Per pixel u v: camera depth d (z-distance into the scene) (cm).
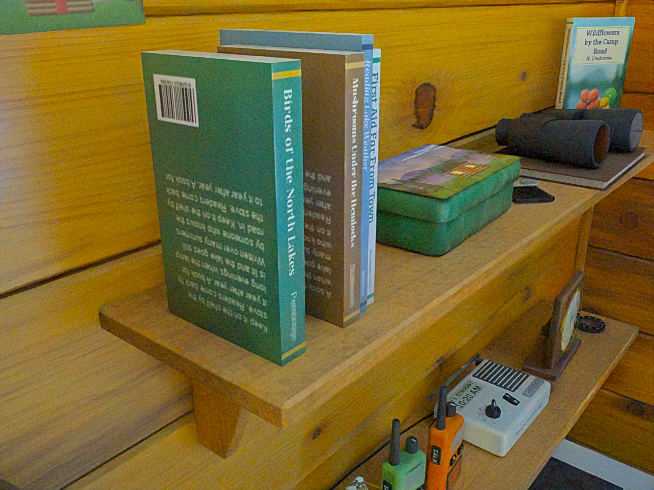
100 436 51.7
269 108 34.3
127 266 49.8
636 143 89.0
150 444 56.4
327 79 39.3
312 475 79.0
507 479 83.6
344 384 41.1
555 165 82.3
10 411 44.9
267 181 36.1
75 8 41.4
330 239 43.2
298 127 36.1
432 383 100.9
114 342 50.5
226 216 39.5
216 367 40.4
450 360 104.3
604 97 102.3
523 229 63.9
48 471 48.6
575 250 146.1
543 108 110.2
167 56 38.7
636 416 150.7
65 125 43.1
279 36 43.7
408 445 72.8
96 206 46.4
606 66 100.3
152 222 50.7
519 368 108.5
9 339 43.6
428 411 97.4
